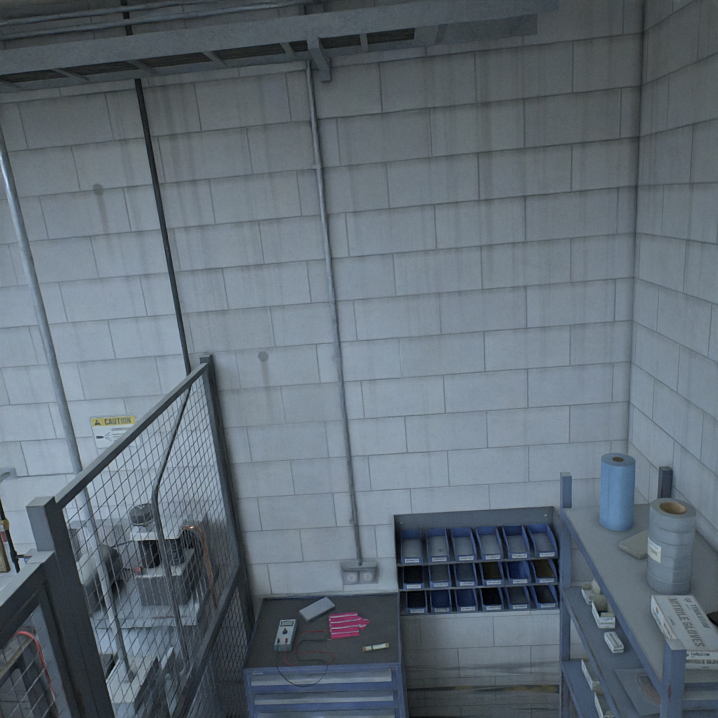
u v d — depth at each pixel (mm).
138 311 2800
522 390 2811
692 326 2147
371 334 2773
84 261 2746
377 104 2496
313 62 2463
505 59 2424
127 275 2754
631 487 2215
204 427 2948
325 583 3165
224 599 2803
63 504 1544
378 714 2724
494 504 2985
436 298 2711
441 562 2874
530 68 2428
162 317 2802
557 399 2815
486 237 2624
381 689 2717
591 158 2512
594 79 2428
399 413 2875
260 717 2767
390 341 2778
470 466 2934
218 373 2865
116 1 2438
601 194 2550
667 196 2265
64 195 2667
